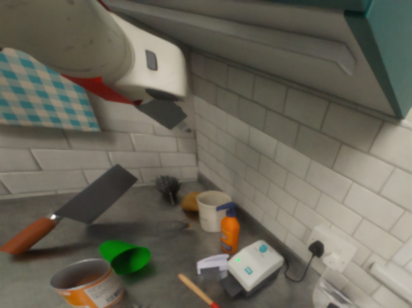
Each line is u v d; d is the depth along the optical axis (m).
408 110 0.301
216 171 0.799
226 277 0.496
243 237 0.696
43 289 0.367
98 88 0.180
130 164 0.672
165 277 0.470
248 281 0.465
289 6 0.110
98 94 0.192
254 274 0.478
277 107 0.482
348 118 0.379
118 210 0.596
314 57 0.142
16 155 0.472
